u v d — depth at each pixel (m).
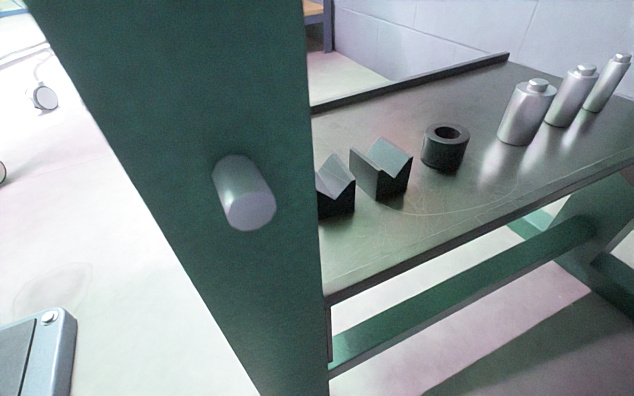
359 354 0.411
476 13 0.922
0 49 2.326
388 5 1.246
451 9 0.993
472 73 0.546
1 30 2.863
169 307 0.626
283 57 0.102
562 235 0.531
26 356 0.519
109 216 0.844
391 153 0.321
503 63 0.570
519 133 0.364
